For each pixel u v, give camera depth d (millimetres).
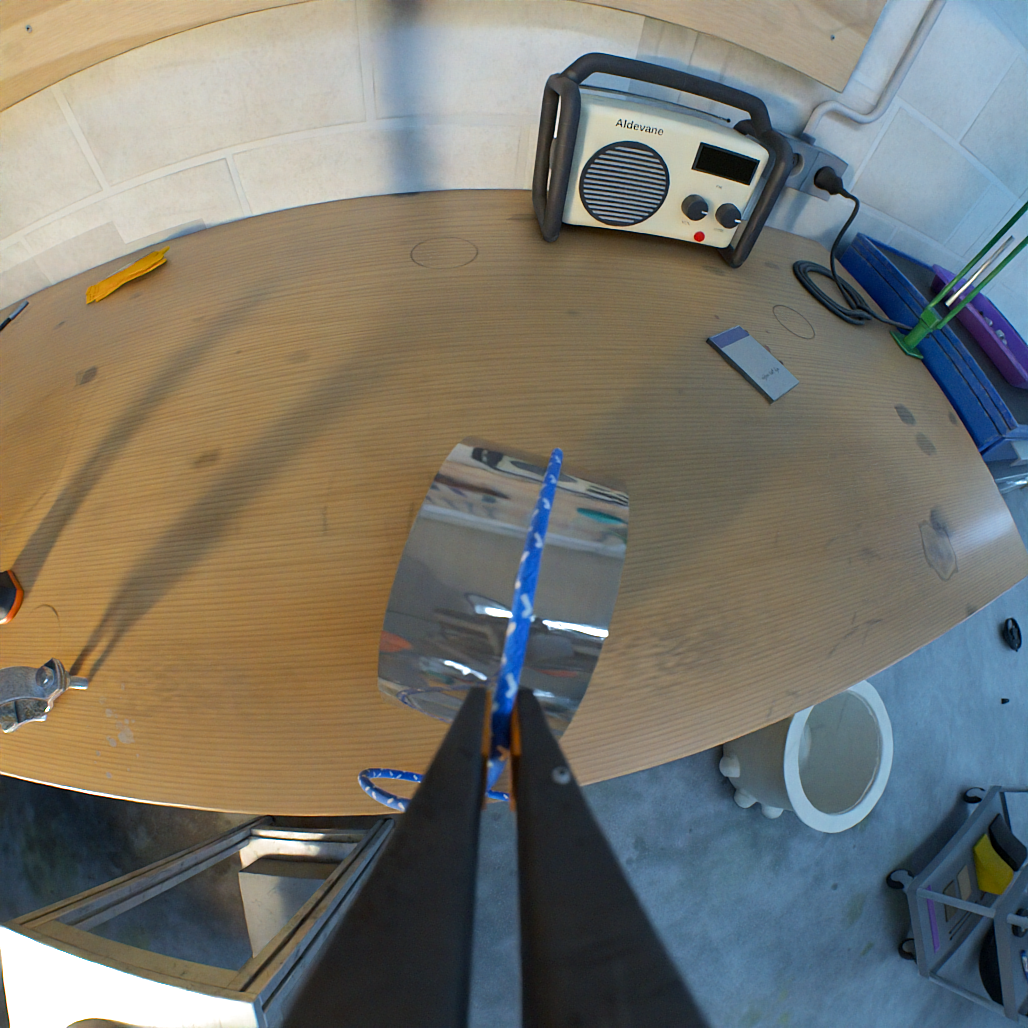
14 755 136
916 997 528
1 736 138
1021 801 844
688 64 318
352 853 601
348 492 252
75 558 205
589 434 289
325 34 244
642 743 203
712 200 361
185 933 586
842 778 783
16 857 513
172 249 383
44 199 255
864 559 268
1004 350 374
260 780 172
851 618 245
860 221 518
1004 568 285
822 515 281
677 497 273
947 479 328
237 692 191
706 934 740
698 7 231
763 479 289
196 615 206
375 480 257
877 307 483
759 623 238
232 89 264
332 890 441
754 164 314
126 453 247
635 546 254
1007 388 382
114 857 633
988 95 233
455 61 307
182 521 230
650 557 252
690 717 210
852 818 638
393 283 351
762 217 359
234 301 331
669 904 787
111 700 172
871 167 415
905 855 808
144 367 287
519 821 56
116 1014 129
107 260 380
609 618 113
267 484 248
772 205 343
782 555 262
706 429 304
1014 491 1701
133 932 539
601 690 214
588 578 116
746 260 458
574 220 392
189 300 332
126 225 351
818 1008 578
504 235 407
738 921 754
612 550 121
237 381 285
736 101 276
